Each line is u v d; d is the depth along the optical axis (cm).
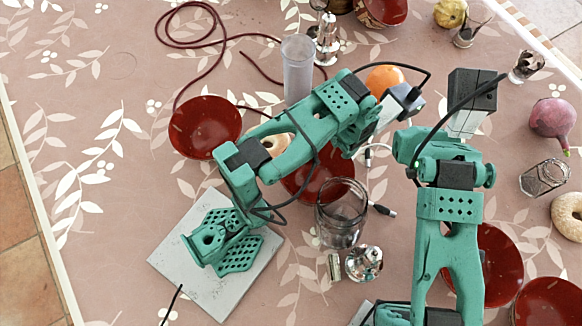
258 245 58.4
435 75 75.3
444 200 33.0
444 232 62.5
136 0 83.4
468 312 32.8
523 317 56.4
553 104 64.6
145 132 70.0
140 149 68.6
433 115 71.6
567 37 175.1
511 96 73.3
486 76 36.7
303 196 63.1
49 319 125.7
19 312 126.5
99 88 74.0
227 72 75.5
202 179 66.3
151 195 65.1
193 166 67.3
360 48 78.0
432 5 82.8
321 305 58.0
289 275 59.8
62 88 73.8
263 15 81.6
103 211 63.7
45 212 63.0
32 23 80.6
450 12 75.1
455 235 33.9
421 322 32.9
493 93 36.5
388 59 76.9
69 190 65.0
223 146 39.5
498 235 56.5
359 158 68.0
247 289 57.5
